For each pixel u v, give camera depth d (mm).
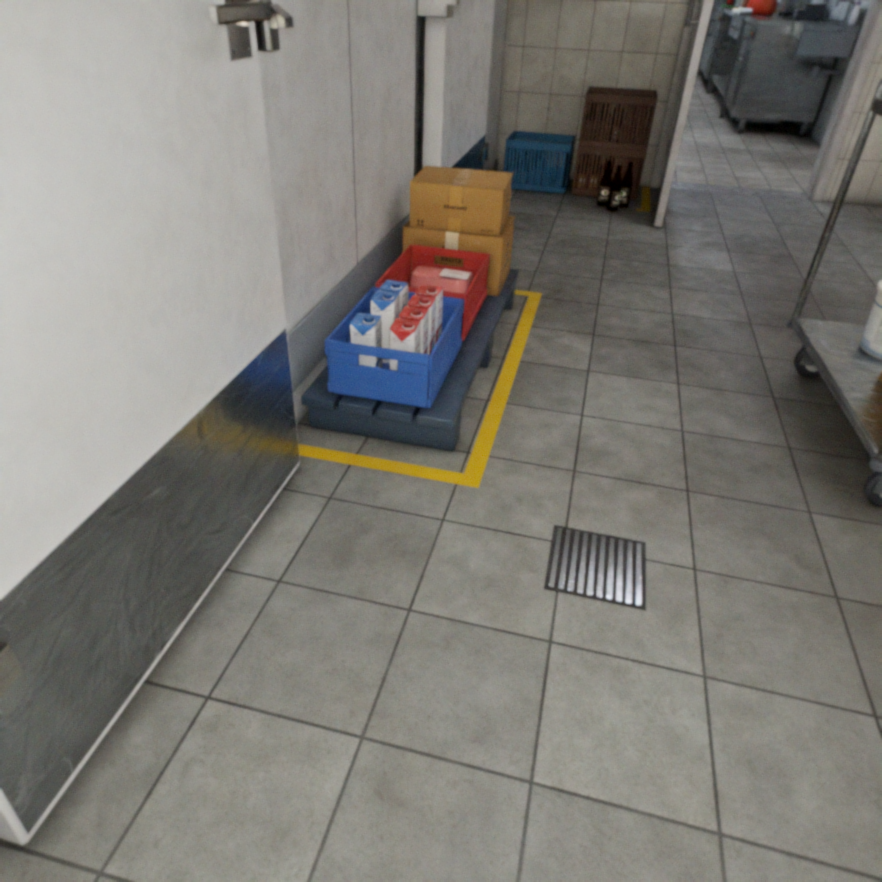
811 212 4065
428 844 1057
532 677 1311
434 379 1851
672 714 1257
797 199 4302
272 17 1261
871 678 1340
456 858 1042
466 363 2090
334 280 2112
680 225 3784
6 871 1013
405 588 1489
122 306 1027
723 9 7798
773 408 2178
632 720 1244
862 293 3016
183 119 1097
